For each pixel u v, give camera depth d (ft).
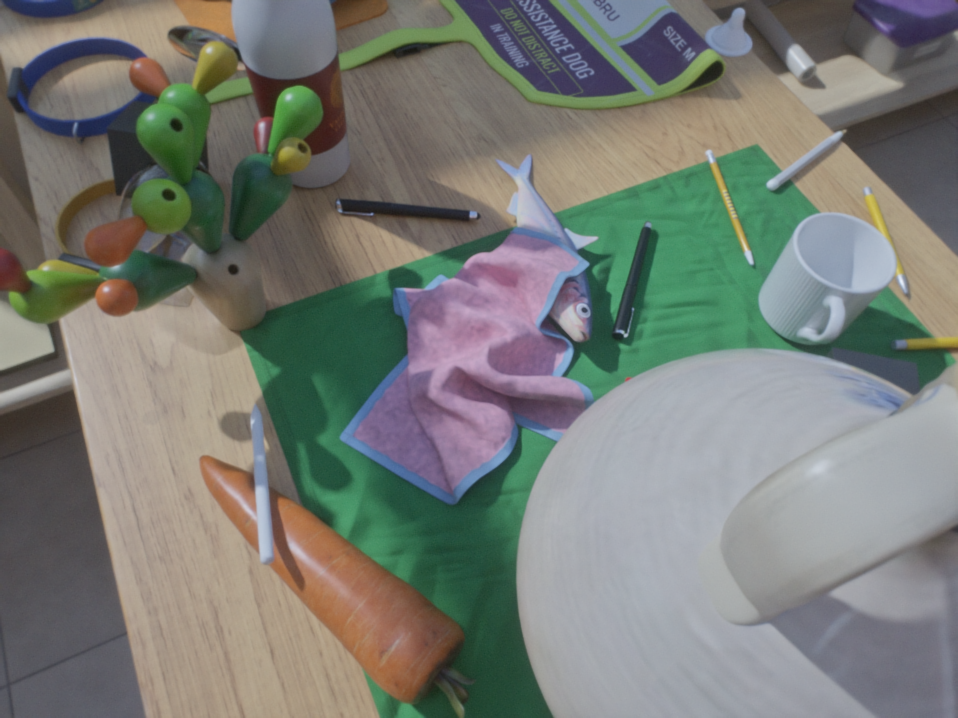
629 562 0.942
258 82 1.994
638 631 0.917
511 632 1.666
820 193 2.448
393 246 2.236
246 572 1.708
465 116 2.554
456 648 1.499
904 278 2.240
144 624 1.637
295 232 2.245
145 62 1.682
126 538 1.735
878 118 7.111
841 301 1.876
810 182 2.472
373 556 1.740
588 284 2.087
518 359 1.991
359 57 2.663
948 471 0.614
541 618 1.071
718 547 0.863
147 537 1.738
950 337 2.127
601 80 2.675
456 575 1.726
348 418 1.924
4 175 3.094
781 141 2.571
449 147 2.470
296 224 2.261
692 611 0.875
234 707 1.561
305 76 1.964
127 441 1.862
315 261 2.191
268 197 1.813
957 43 6.615
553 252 2.098
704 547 0.885
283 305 2.099
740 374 1.049
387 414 1.929
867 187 2.437
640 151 2.508
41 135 2.402
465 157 2.450
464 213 2.274
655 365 2.058
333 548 1.592
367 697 1.584
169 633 1.630
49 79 2.543
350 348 2.036
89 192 2.241
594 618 0.971
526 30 2.807
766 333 2.135
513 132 2.524
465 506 1.816
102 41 2.580
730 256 2.281
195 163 1.679
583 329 1.969
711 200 2.401
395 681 1.452
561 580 1.037
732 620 0.848
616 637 0.941
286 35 1.853
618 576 0.950
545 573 1.076
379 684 1.486
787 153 2.540
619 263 2.243
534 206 2.266
